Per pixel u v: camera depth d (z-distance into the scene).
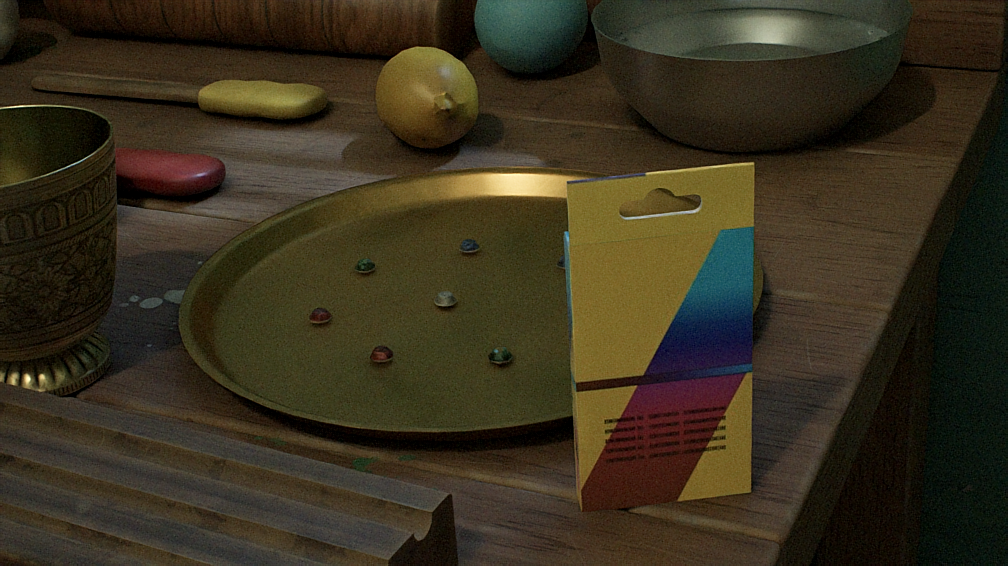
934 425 0.909
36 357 0.523
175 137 0.765
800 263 0.590
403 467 0.478
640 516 0.446
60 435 0.468
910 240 0.602
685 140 0.701
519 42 0.782
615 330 0.424
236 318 0.577
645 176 0.405
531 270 0.598
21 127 0.551
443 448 0.488
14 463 0.451
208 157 0.699
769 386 0.509
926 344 0.830
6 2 0.880
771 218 0.630
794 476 0.461
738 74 0.650
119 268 0.628
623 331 0.425
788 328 0.545
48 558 0.403
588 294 0.418
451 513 0.421
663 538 0.436
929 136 0.701
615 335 0.425
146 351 0.561
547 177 0.660
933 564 0.953
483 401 0.509
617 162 0.697
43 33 0.953
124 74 0.866
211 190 0.698
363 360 0.540
